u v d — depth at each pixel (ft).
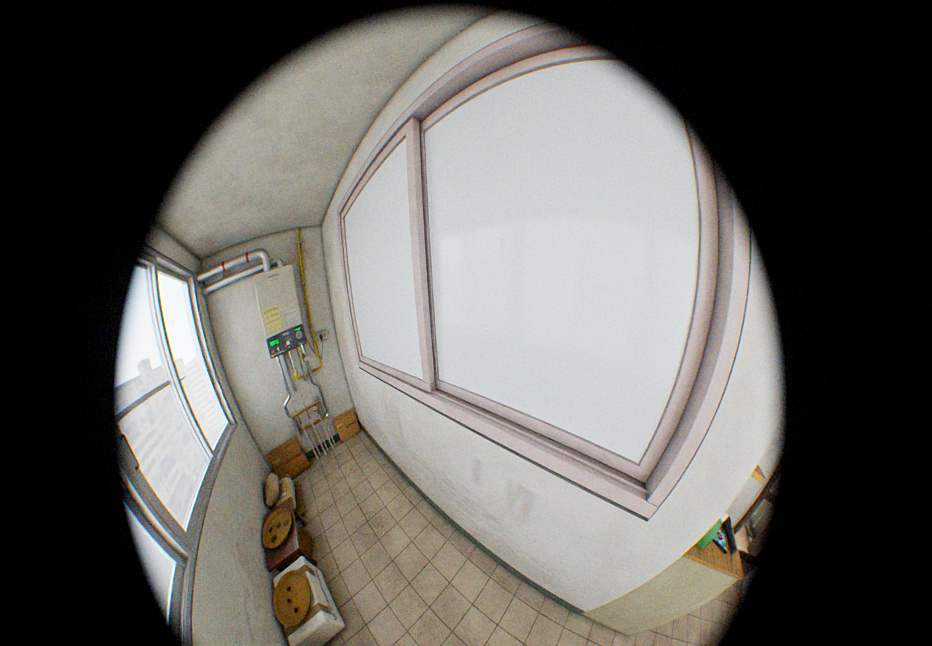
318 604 1.794
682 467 0.601
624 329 0.926
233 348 2.828
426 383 2.702
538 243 1.149
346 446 6.601
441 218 1.636
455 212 1.497
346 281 3.613
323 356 5.565
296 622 1.369
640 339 0.847
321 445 6.268
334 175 2.002
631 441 1.109
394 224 1.947
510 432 1.903
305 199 2.260
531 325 1.516
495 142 0.846
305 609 1.622
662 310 0.633
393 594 2.753
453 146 1.070
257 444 4.038
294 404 5.051
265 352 3.797
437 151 1.191
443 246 1.798
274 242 2.861
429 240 1.869
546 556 2.081
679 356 0.613
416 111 0.816
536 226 1.087
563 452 1.552
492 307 1.728
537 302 1.388
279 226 2.603
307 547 3.230
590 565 1.517
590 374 1.267
